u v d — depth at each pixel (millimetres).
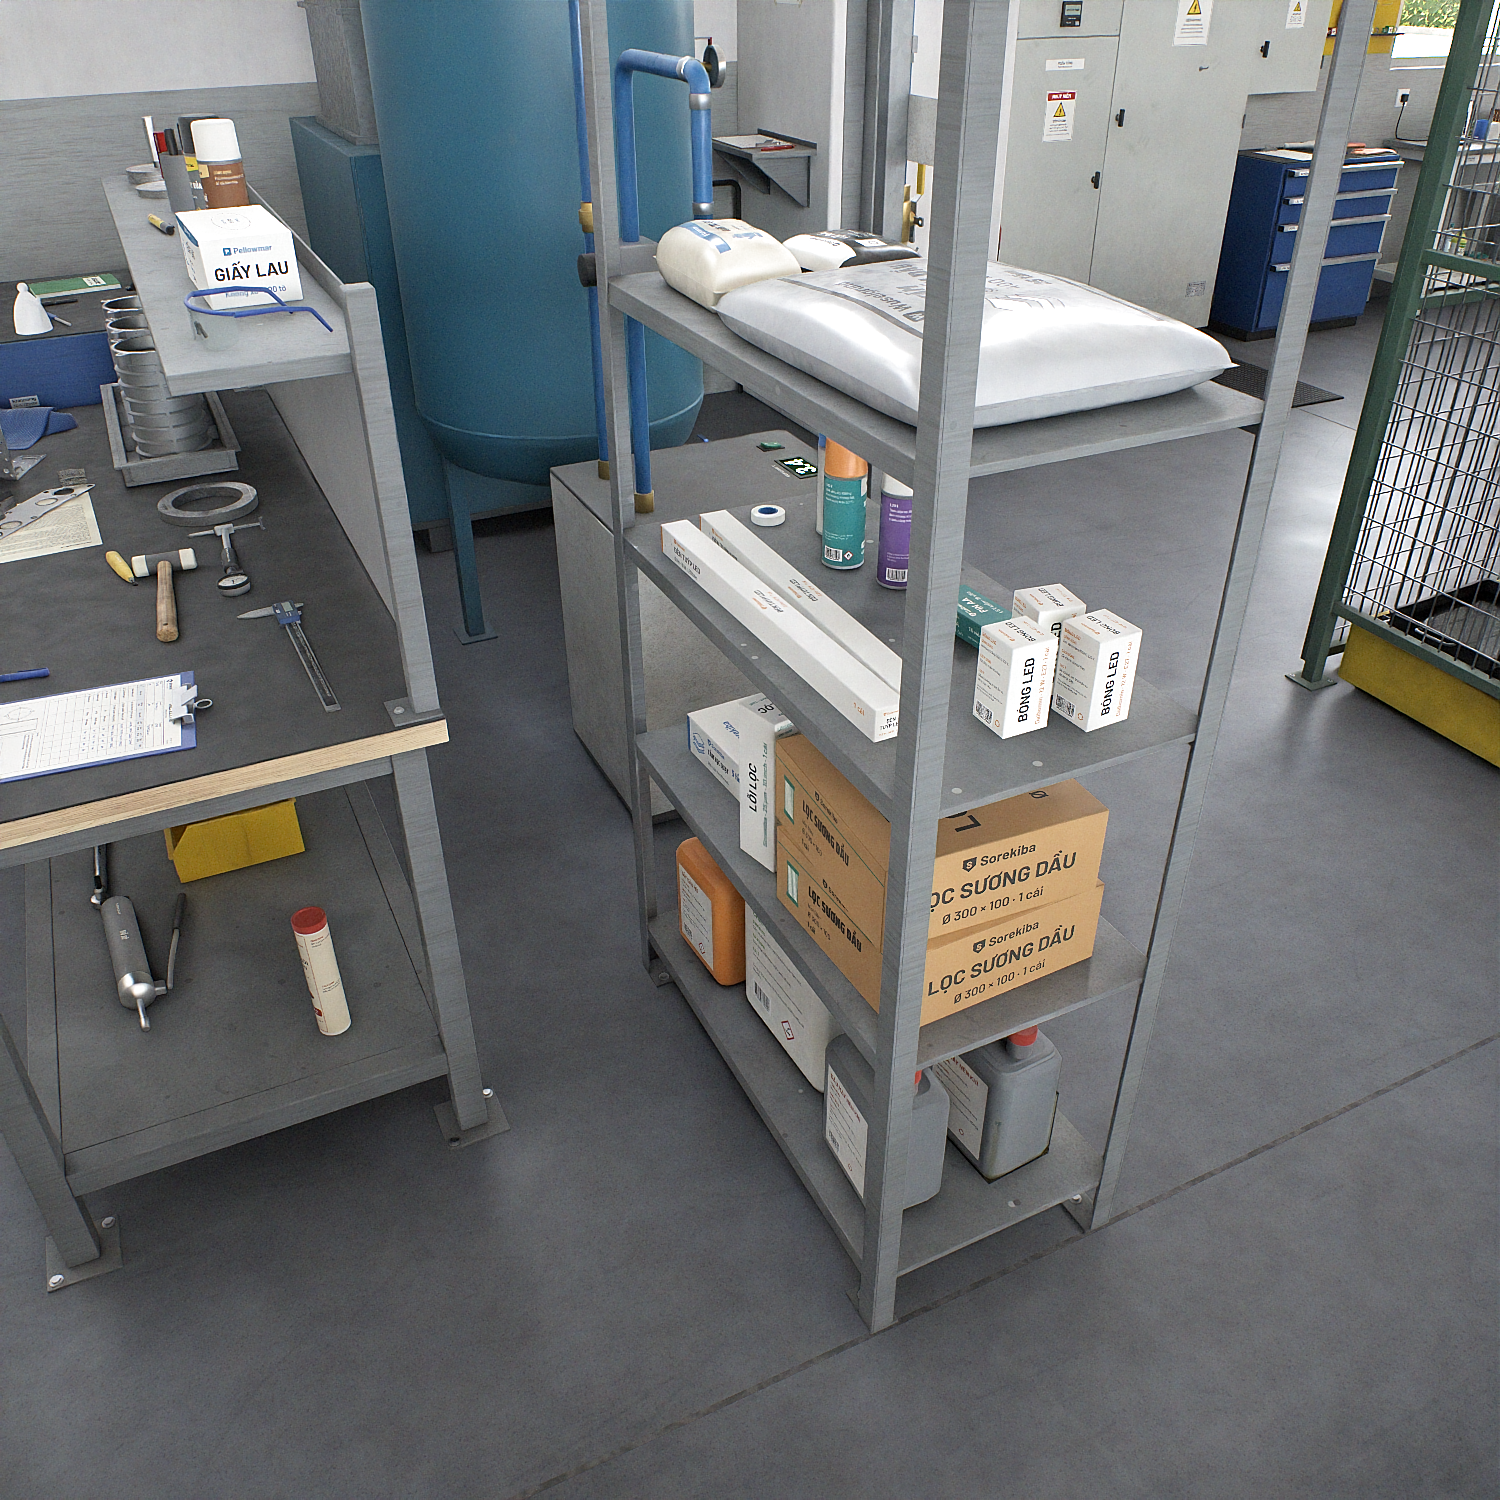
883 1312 1910
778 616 1739
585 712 3153
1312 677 3571
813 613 1746
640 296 1794
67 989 2274
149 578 2196
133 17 4238
